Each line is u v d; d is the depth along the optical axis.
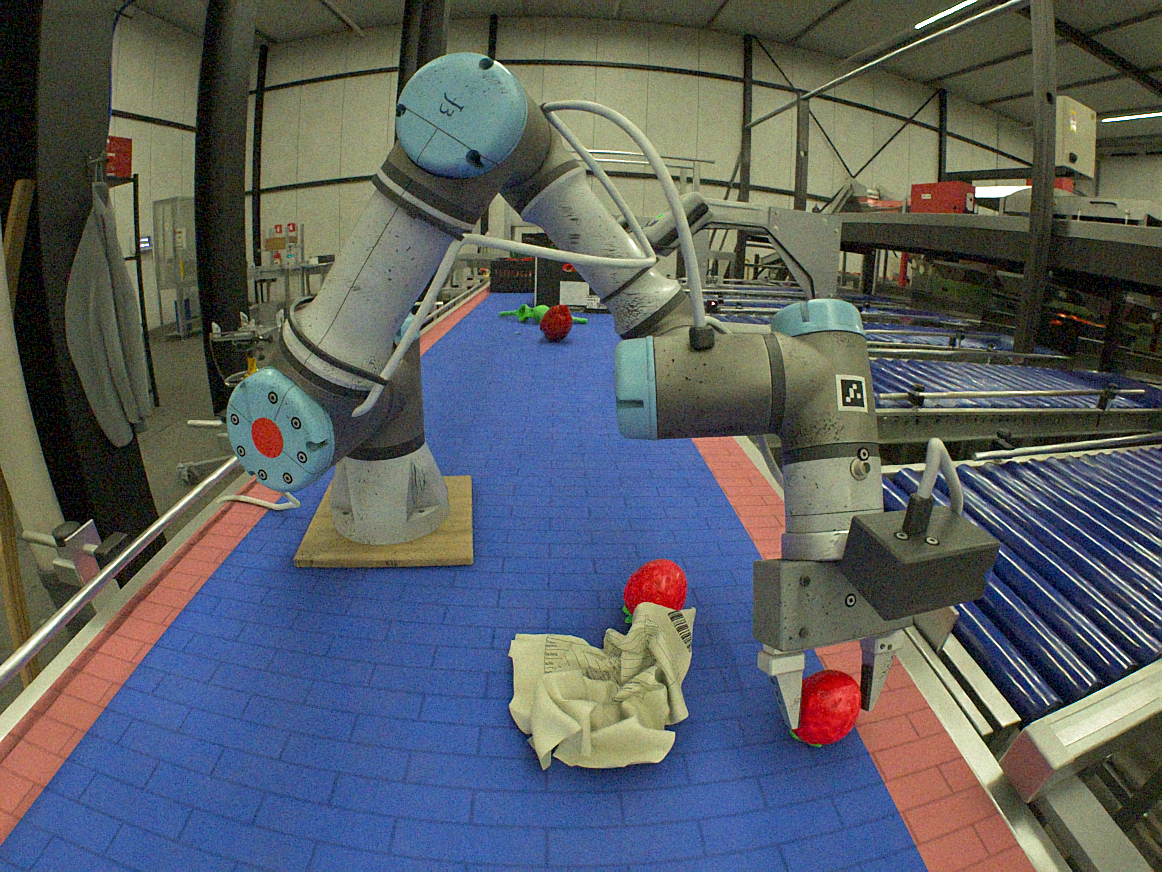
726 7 7.374
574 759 0.281
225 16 2.423
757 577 0.301
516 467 0.686
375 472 0.469
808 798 0.244
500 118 0.247
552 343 1.439
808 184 9.962
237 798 0.214
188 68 6.830
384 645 0.365
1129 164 7.713
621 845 0.224
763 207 1.381
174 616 0.348
